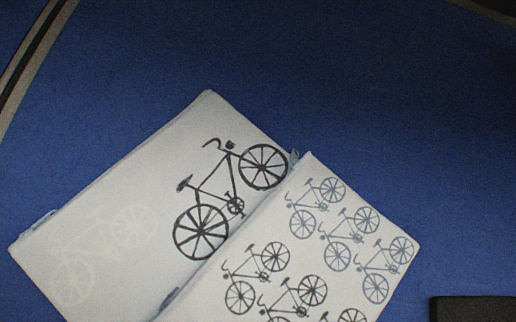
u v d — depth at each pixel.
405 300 0.233
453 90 0.322
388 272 0.224
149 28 0.297
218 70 0.289
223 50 0.299
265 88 0.289
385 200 0.263
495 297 0.235
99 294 0.196
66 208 0.212
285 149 0.268
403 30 0.345
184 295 0.200
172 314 0.194
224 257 0.212
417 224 0.258
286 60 0.305
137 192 0.224
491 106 0.323
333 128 0.283
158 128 0.259
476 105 0.319
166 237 0.219
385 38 0.336
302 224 0.228
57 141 0.243
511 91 0.339
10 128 0.241
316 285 0.215
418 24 0.354
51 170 0.233
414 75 0.321
